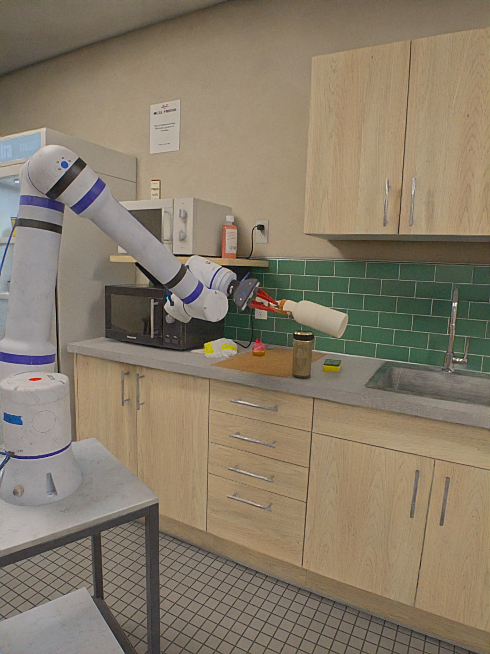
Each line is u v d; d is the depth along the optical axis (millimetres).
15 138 2046
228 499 1750
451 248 1761
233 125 2171
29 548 846
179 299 1391
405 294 1863
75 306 2213
